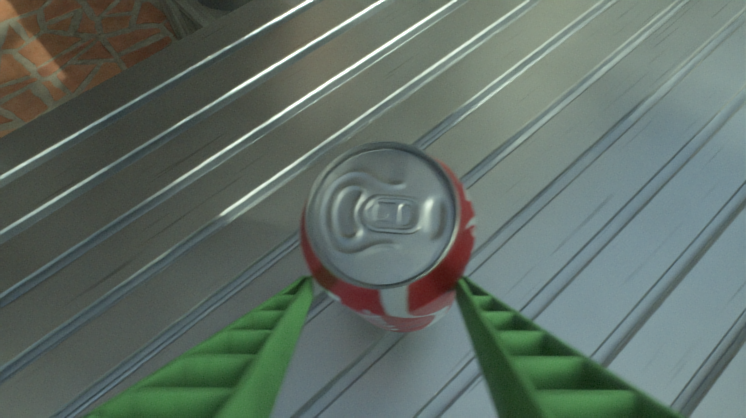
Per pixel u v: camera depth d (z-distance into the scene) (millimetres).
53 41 1461
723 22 426
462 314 154
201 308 313
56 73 1396
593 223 331
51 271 330
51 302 311
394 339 307
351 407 276
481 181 350
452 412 274
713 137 365
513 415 94
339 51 418
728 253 318
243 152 367
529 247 323
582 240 325
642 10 436
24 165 367
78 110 391
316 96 402
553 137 368
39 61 1420
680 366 284
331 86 407
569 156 359
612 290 307
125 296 313
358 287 145
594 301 304
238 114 386
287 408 277
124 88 402
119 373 297
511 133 371
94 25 1493
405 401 277
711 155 357
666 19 447
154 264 325
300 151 366
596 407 84
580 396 84
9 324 305
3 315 308
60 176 360
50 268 328
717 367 290
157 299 311
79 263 324
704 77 395
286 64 420
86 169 362
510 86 394
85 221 340
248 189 351
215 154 367
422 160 157
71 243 332
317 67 409
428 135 377
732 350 292
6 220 342
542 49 421
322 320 302
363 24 435
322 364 289
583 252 334
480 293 152
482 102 402
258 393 97
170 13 1218
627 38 419
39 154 371
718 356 298
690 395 287
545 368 99
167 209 344
